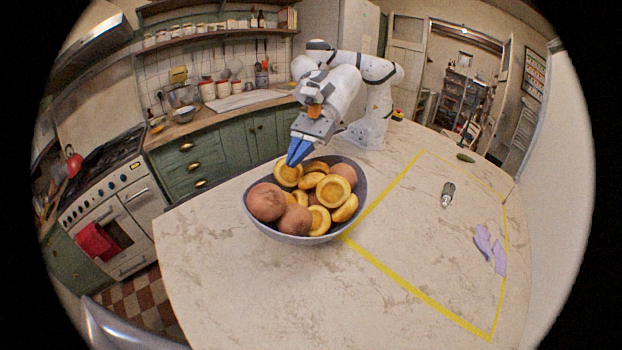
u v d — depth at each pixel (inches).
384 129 27.62
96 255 14.87
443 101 130.13
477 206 18.56
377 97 24.16
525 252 10.09
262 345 7.94
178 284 10.32
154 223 14.77
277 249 14.63
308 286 12.08
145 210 28.28
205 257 13.04
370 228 16.70
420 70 66.37
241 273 12.44
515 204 18.05
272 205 11.59
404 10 53.83
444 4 37.01
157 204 30.56
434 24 84.23
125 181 22.54
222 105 37.30
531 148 17.85
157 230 14.15
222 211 17.57
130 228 25.66
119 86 22.69
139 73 26.97
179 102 32.10
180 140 30.83
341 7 37.04
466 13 31.85
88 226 13.60
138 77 27.36
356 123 29.94
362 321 9.66
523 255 9.92
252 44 48.77
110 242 20.16
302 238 10.54
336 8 38.25
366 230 16.52
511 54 20.20
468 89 111.74
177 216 16.19
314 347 8.13
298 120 14.91
